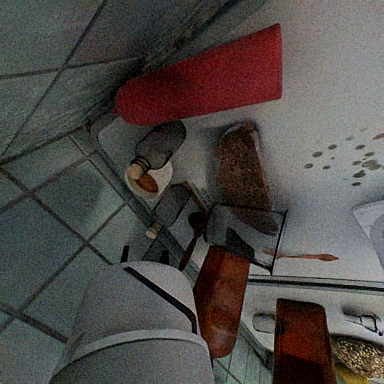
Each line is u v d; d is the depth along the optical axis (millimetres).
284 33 171
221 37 187
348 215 255
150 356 79
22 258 255
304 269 352
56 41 100
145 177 288
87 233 323
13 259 249
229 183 272
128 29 132
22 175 273
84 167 342
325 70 176
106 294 111
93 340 90
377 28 153
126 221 385
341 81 177
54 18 87
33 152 288
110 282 118
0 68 96
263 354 720
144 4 117
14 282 246
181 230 417
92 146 361
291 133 218
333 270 327
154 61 237
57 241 288
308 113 201
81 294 298
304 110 200
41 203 285
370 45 159
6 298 239
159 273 129
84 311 108
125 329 95
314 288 372
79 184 329
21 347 241
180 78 176
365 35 157
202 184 313
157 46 201
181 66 177
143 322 100
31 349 247
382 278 300
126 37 140
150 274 126
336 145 210
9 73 103
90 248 325
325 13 157
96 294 113
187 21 184
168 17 152
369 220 243
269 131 226
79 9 90
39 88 133
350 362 424
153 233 266
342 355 432
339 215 260
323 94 187
